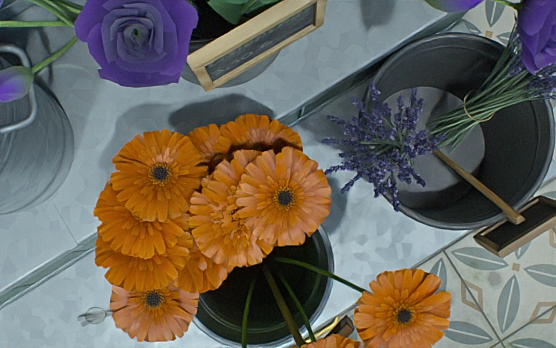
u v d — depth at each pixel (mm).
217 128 643
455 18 996
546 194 1257
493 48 855
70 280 1027
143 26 372
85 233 803
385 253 1030
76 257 1002
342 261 1030
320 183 605
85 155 810
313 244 880
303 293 910
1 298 936
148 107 814
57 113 756
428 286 577
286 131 645
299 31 535
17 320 1023
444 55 910
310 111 1016
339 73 818
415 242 1032
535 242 1251
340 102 1047
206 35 814
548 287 1245
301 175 599
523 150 907
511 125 942
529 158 884
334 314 1024
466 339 1238
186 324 655
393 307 592
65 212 805
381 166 716
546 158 840
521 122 913
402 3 824
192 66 465
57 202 806
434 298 578
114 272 590
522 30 397
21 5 810
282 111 814
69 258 966
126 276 588
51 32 821
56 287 1027
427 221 834
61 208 806
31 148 648
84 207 806
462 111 929
